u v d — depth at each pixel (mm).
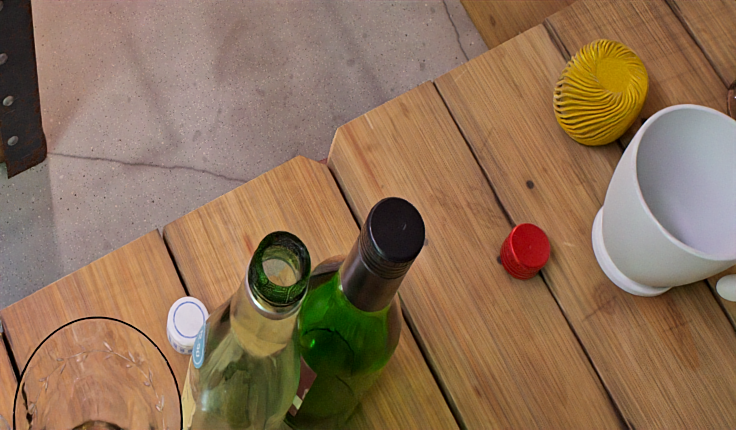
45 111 1710
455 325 648
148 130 1692
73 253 1618
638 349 640
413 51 1733
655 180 655
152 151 1678
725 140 612
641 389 631
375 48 1737
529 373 636
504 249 656
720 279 627
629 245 611
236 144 1679
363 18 1758
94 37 1758
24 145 1616
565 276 658
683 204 651
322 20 1759
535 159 688
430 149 692
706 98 701
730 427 621
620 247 623
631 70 661
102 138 1689
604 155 688
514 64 714
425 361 652
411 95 707
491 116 700
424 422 627
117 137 1689
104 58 1743
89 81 1728
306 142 1677
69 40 1757
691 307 649
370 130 699
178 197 1648
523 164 687
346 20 1758
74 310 658
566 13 727
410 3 1766
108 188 1657
